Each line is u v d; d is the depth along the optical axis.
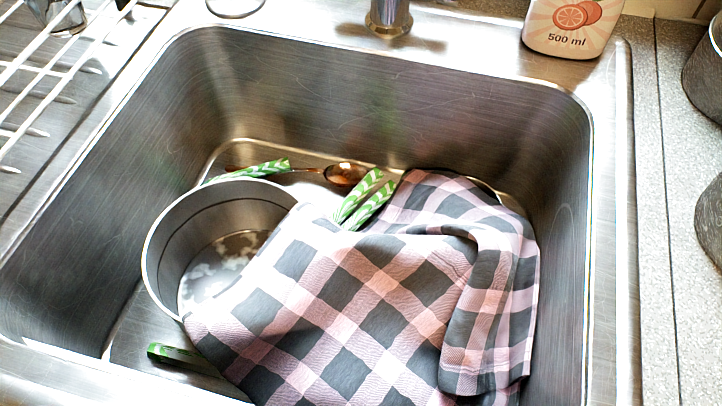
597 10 0.497
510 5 0.606
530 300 0.526
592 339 0.377
